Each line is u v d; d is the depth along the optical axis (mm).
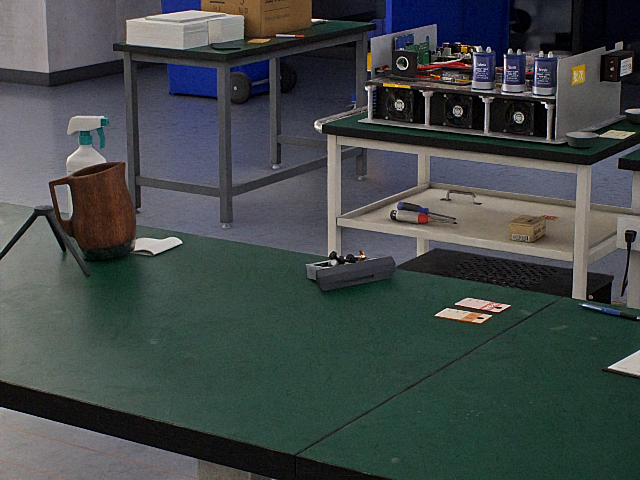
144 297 2913
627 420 2300
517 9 12301
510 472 2118
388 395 2406
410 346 2632
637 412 2331
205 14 6757
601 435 2244
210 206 7011
